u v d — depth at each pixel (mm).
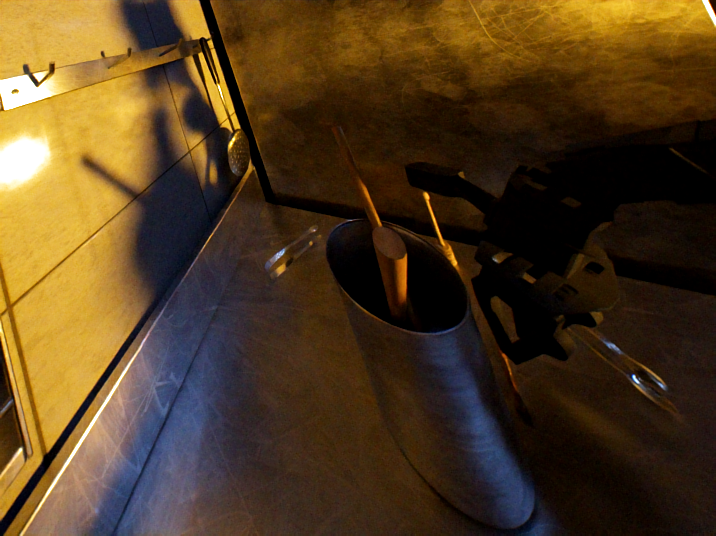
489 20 314
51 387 224
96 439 221
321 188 497
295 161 526
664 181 159
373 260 280
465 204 357
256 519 198
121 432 236
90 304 266
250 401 263
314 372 270
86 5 372
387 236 113
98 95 345
